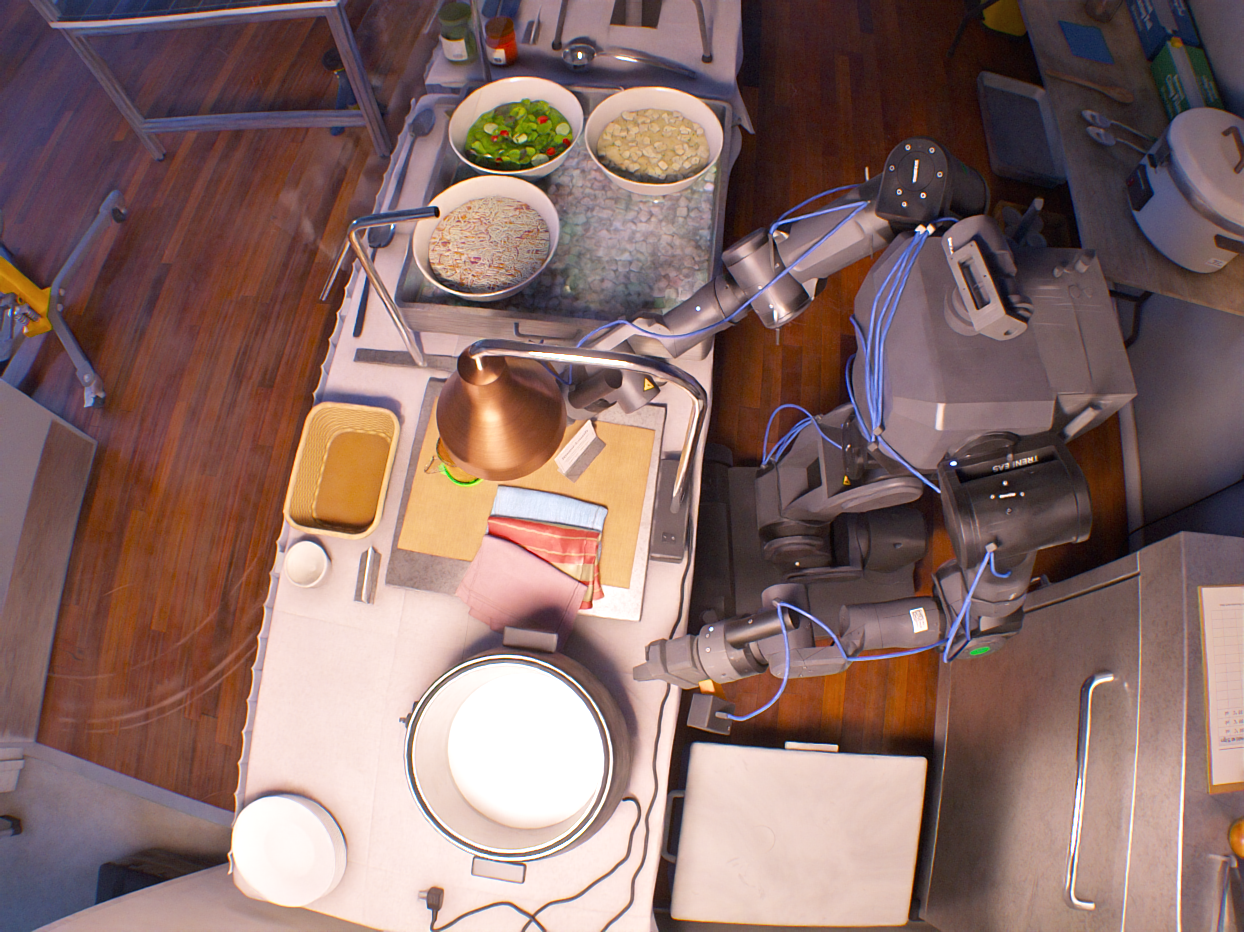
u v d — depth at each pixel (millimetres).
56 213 2512
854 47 2783
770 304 1050
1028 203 2545
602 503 1358
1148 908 844
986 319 677
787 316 1051
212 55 2783
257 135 2606
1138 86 1820
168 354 2295
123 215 2478
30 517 1852
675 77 1730
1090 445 2235
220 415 2226
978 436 783
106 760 1858
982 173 2582
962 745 1640
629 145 1509
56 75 2792
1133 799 950
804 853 1488
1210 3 1756
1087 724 1066
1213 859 809
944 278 813
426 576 1315
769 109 2644
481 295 1337
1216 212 1378
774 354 2312
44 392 2248
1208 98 1674
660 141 1513
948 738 1729
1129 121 1765
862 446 1109
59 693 1915
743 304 1090
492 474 975
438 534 1335
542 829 1116
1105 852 981
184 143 2608
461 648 1297
